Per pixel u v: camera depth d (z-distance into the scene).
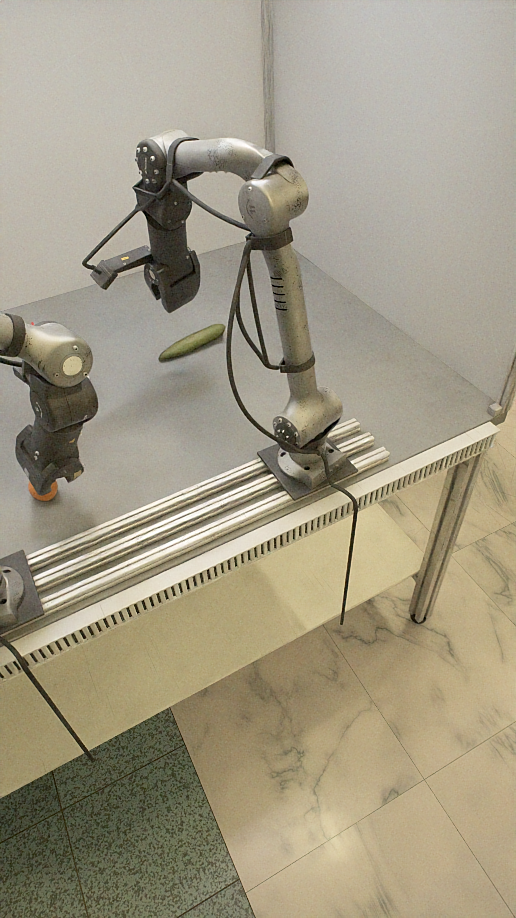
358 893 1.314
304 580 1.610
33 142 1.311
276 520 1.005
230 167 0.785
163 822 1.426
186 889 1.332
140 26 1.272
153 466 1.102
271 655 1.712
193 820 1.427
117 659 1.472
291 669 1.681
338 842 1.383
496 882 1.318
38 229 1.430
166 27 1.297
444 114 1.037
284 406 1.207
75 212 1.447
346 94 1.244
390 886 1.321
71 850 1.394
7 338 0.669
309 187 1.497
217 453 1.119
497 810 1.416
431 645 1.714
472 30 0.928
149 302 1.511
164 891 1.331
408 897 1.306
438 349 1.288
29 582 0.903
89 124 1.342
